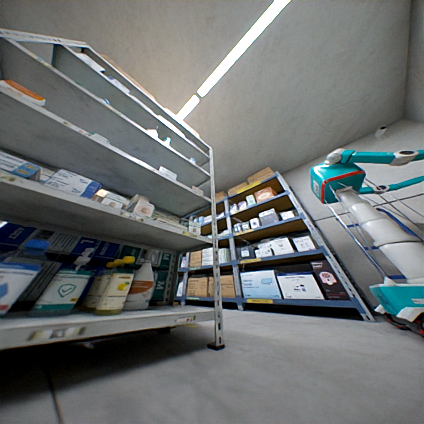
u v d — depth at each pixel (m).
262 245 1.842
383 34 1.253
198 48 1.335
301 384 0.273
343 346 0.479
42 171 2.589
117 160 0.644
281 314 1.244
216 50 1.345
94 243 0.663
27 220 0.530
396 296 0.643
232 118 1.864
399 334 0.637
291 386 0.266
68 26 1.232
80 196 0.402
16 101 0.448
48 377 0.287
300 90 1.602
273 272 1.487
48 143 0.574
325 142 2.143
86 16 1.187
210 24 1.216
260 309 1.643
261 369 0.326
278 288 1.381
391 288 0.663
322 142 2.144
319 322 0.897
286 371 0.318
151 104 1.147
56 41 0.688
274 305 1.704
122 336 0.562
